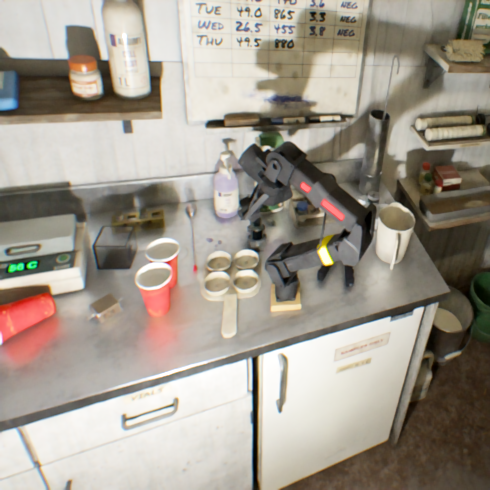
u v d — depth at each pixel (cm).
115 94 110.6
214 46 124.3
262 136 134.9
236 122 134.7
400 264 143.0
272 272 113.6
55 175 123.5
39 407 88.8
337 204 97.9
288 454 152.2
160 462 116.6
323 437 157.5
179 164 138.7
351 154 168.7
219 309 115.5
